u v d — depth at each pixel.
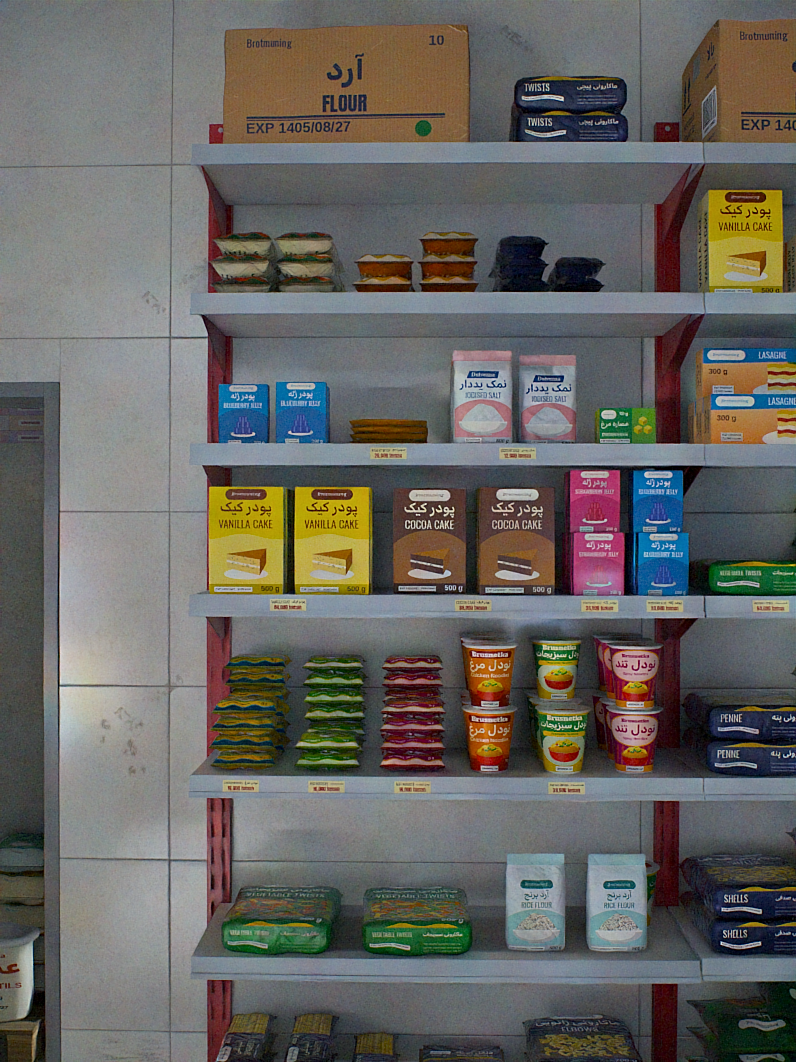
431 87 2.061
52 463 2.375
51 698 2.373
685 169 2.103
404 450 2.040
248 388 2.096
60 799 2.376
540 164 2.081
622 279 2.357
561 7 2.361
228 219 2.347
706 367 2.102
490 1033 2.357
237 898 2.192
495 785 2.036
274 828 2.367
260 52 2.079
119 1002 2.372
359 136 2.068
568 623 2.356
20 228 2.383
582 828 2.354
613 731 2.084
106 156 2.380
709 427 2.050
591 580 2.051
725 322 2.175
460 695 2.360
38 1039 4.248
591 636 2.355
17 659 4.996
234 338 2.373
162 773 2.372
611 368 2.356
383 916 2.080
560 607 2.035
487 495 2.056
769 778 2.026
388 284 2.062
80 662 2.376
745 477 2.349
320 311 2.039
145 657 2.374
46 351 2.381
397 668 2.196
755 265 2.059
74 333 2.380
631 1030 2.351
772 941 2.038
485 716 2.059
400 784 2.038
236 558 2.063
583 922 2.226
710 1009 2.181
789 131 2.050
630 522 2.121
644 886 2.075
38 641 4.995
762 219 2.059
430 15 2.367
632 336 2.358
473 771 2.090
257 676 2.225
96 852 2.374
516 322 2.188
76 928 2.375
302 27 2.372
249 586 2.063
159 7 2.380
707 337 2.355
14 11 2.386
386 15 2.368
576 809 2.354
